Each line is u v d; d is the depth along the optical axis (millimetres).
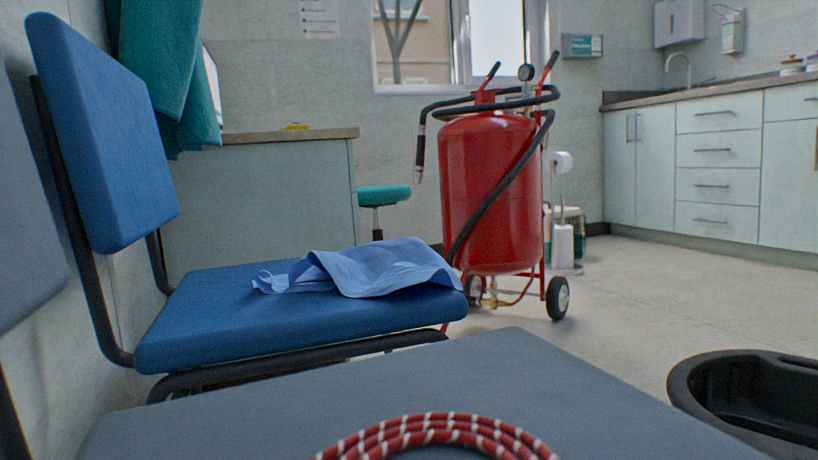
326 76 2594
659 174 2851
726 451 282
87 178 490
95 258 710
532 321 1781
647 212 2971
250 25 2432
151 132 796
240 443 326
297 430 338
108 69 615
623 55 3260
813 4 2458
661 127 2797
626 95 3276
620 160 3135
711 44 3031
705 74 3097
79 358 598
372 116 2709
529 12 3054
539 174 1603
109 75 613
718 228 2524
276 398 387
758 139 2270
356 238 1396
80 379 593
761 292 1921
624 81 3289
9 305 250
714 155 2499
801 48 2540
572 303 1955
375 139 2731
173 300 705
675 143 2723
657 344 1500
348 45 2614
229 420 357
